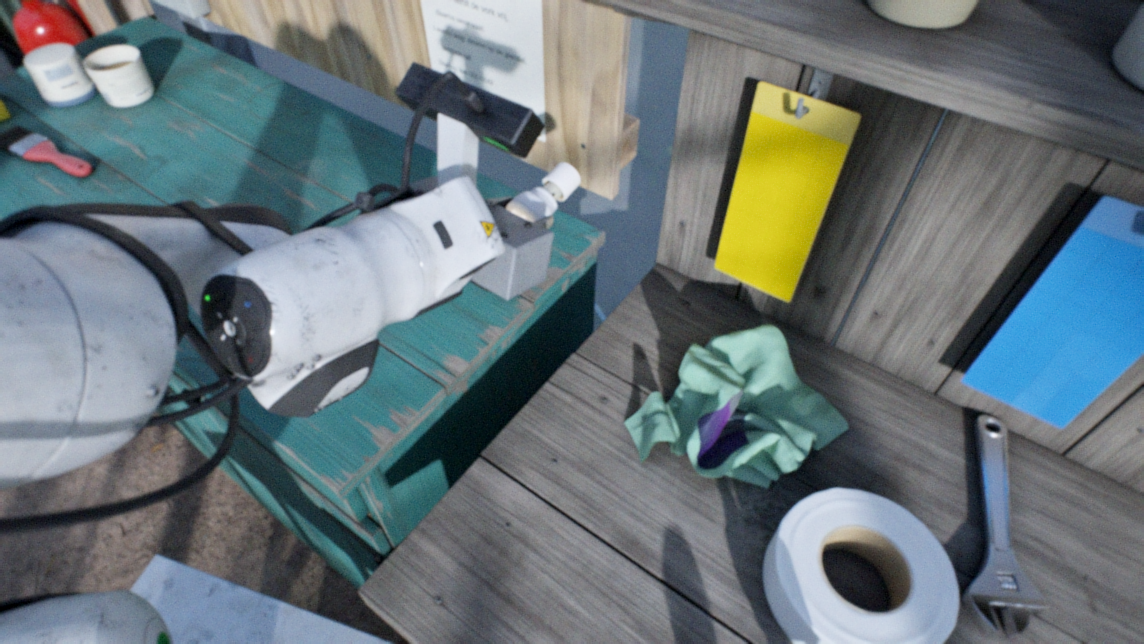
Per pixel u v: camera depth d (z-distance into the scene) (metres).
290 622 0.792
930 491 0.698
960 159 0.596
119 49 1.204
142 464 1.721
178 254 0.449
